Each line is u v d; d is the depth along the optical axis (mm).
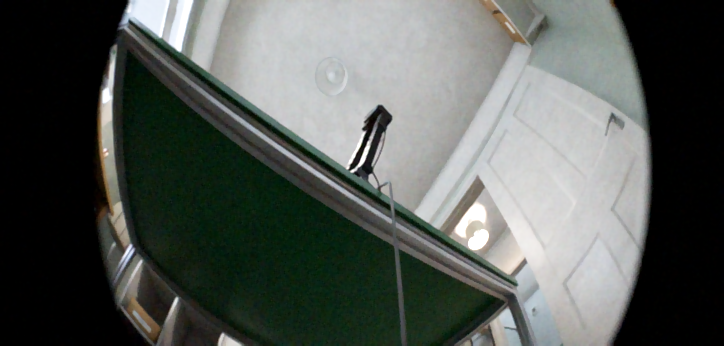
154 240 654
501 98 1878
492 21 1822
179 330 877
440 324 776
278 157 441
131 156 480
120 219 749
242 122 415
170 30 1121
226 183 519
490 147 1681
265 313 766
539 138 1177
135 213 598
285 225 568
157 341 602
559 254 805
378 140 875
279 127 472
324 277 648
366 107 2230
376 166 2491
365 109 2239
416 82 2123
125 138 448
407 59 2034
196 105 387
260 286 688
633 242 373
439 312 736
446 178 2339
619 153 550
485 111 2073
